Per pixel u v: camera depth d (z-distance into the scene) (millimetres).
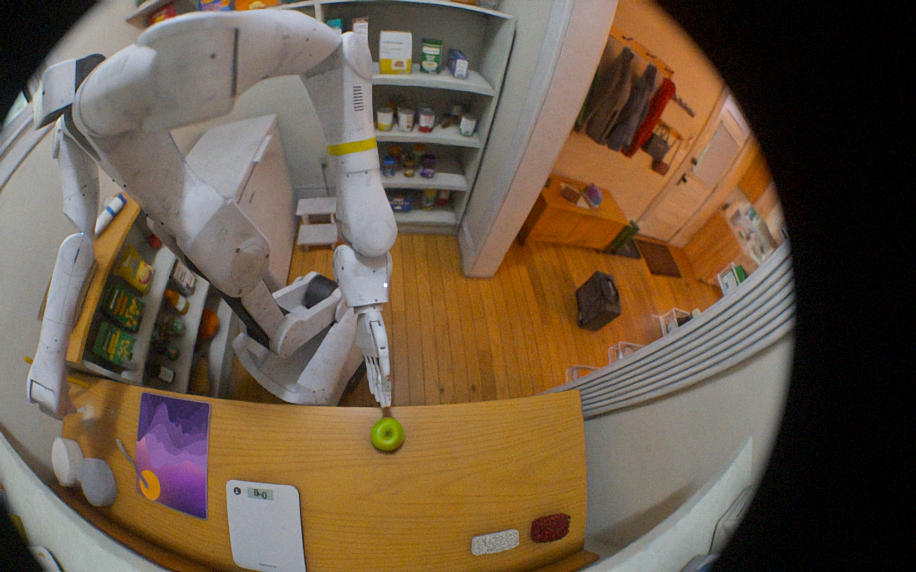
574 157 1483
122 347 718
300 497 489
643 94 735
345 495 494
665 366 347
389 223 454
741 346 155
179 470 489
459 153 1623
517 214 1229
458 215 1760
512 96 876
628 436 441
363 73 308
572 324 1626
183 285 1131
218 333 1455
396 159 1540
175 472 486
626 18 388
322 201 1716
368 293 492
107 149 183
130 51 83
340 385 1170
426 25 852
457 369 1516
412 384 1484
